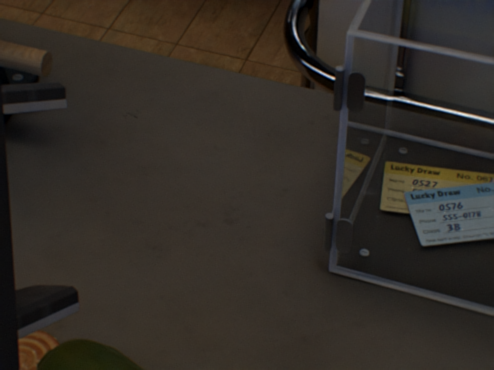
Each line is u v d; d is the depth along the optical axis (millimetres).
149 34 2658
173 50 2615
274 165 935
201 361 788
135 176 924
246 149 949
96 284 839
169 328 809
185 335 804
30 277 844
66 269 850
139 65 1032
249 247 867
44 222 886
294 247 867
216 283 840
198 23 2691
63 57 1040
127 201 903
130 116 980
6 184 369
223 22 2695
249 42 2638
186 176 925
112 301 827
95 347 724
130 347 796
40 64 887
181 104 992
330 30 1305
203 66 1032
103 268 851
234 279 843
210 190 913
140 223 885
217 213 894
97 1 2754
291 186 917
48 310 415
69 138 958
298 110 987
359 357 791
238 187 916
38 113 982
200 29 2674
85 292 833
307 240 873
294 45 1315
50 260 856
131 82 1014
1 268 367
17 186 915
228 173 928
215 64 2576
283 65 2575
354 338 803
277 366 785
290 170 931
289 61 2586
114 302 826
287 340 801
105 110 985
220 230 880
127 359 727
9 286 371
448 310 823
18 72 1006
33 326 404
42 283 839
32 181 919
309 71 1290
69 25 2681
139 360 788
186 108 988
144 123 973
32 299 414
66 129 967
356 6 1247
